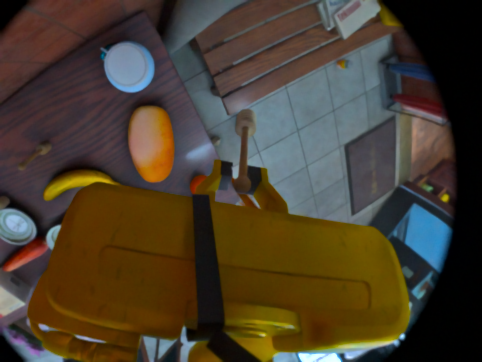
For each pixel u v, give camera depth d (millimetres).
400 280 107
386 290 105
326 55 836
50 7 164
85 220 111
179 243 111
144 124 381
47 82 353
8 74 249
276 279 108
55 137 396
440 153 1976
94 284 93
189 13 270
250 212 129
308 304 102
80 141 411
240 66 785
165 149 405
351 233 129
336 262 115
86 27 276
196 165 492
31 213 448
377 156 1710
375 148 1665
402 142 1723
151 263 105
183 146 465
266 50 780
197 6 233
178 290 99
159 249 108
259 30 742
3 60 198
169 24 414
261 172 165
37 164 408
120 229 111
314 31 783
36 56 261
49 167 417
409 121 1641
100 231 109
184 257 107
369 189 1863
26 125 373
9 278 486
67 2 176
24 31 173
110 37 348
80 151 419
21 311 565
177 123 441
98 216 114
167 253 107
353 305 103
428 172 2031
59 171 426
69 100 375
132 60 266
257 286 105
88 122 400
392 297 101
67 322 92
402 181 1957
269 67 810
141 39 361
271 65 808
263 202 161
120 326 85
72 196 455
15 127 369
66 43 289
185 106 430
